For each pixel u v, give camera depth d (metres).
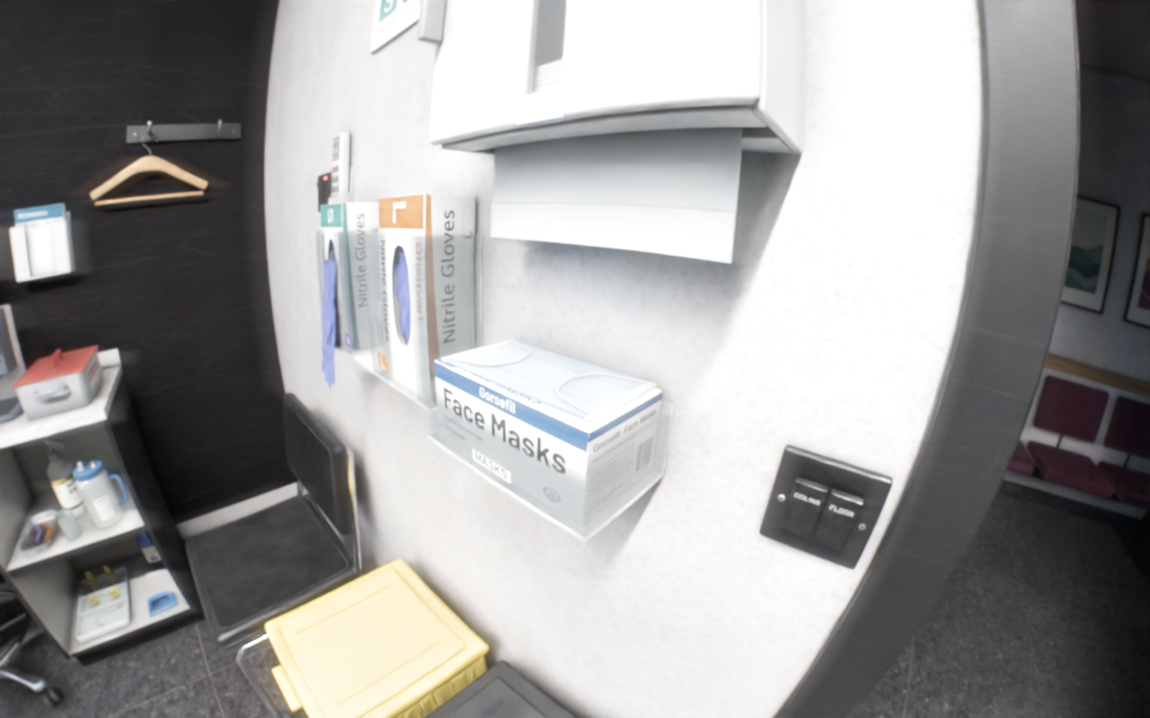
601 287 0.378
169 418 1.143
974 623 1.098
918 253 0.214
